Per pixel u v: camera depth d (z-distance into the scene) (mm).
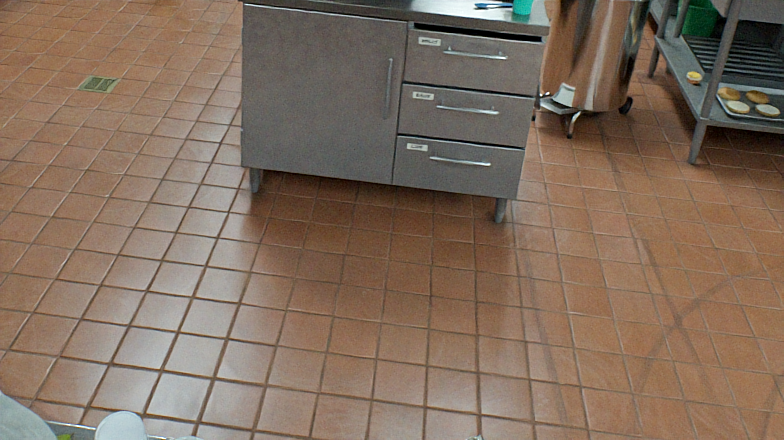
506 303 2855
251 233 3090
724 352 2725
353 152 3118
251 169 3264
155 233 3046
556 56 3918
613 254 3149
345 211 3264
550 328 2763
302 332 2656
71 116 3749
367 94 3005
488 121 3004
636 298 2933
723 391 2571
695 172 3739
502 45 2869
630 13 3705
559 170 3664
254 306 2747
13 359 2463
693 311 2895
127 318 2650
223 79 4193
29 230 3005
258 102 3065
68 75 4099
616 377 2589
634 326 2802
